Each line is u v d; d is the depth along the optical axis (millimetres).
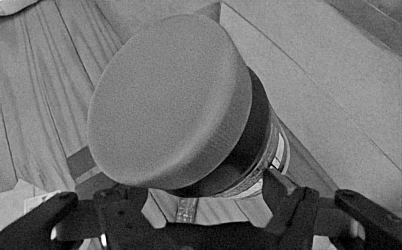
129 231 53
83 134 562
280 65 467
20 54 703
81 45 713
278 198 103
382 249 56
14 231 56
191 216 453
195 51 86
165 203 487
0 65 680
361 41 274
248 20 473
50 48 712
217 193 113
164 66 92
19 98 615
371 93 302
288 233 51
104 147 93
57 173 512
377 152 344
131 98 96
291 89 478
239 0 457
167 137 77
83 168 519
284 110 547
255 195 177
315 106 436
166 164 72
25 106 602
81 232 80
